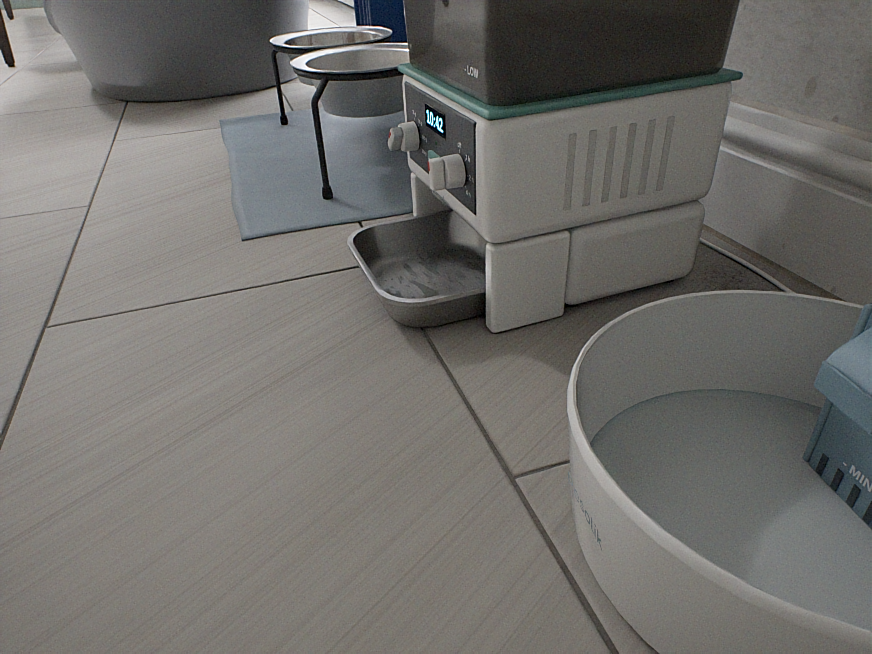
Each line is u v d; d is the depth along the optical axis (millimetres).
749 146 550
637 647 273
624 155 437
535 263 459
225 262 615
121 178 849
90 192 809
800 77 504
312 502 352
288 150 913
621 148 433
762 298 362
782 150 515
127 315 537
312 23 2145
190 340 499
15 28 2397
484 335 484
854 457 310
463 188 451
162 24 1123
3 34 1615
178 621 296
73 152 966
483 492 351
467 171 436
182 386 449
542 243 452
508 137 398
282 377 451
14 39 2124
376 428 400
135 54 1155
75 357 487
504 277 456
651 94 420
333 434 398
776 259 545
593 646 275
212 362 472
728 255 567
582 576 303
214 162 889
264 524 340
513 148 403
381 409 416
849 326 349
